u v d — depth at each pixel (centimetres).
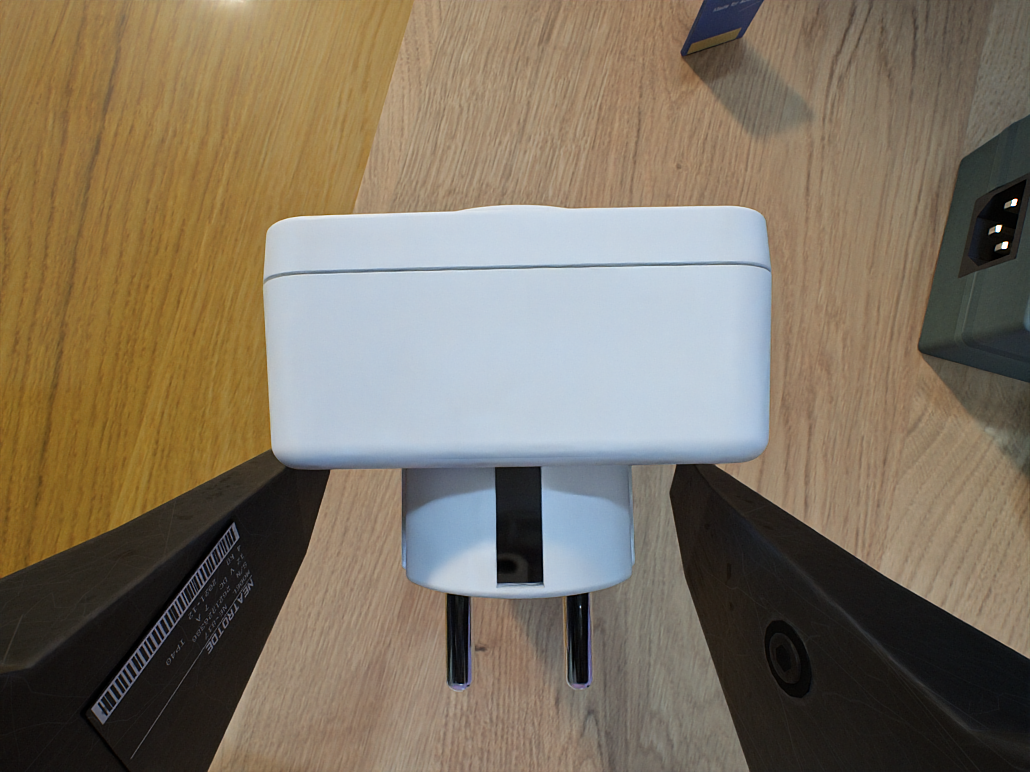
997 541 18.9
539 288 6.6
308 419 6.6
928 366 19.5
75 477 19.9
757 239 6.7
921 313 19.7
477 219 6.7
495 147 20.6
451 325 6.6
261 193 20.7
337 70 21.1
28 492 19.9
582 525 7.5
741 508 7.7
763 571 7.1
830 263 19.9
